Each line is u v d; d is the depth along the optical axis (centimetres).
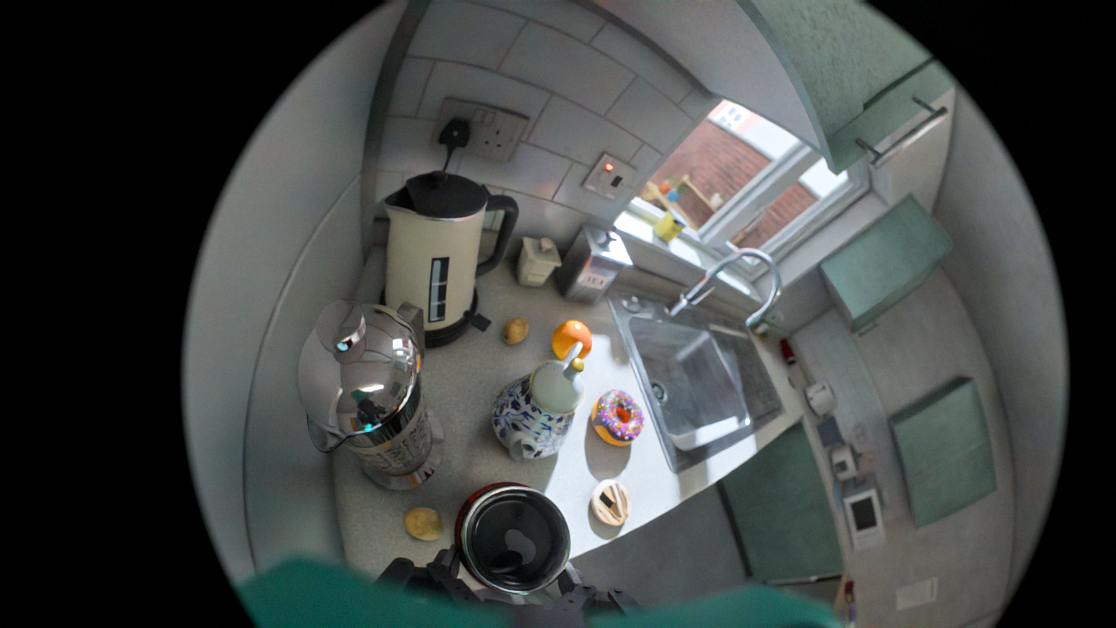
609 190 44.6
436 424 29.1
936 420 83.4
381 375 11.1
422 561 20.3
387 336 11.9
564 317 53.9
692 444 65.4
